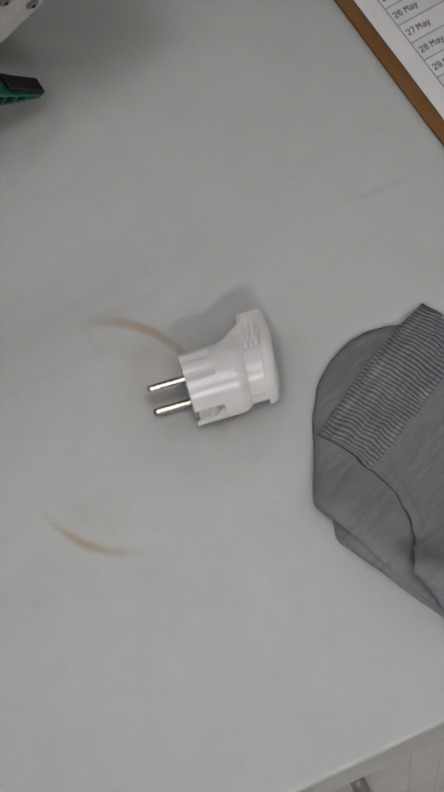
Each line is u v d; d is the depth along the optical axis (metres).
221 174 1.032
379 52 1.049
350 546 0.945
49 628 0.947
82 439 0.982
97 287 1.012
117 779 0.918
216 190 1.028
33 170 1.040
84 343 1.001
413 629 0.934
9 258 1.022
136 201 1.029
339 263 1.008
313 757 0.915
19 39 1.071
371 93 1.043
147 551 0.958
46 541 0.963
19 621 0.949
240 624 0.941
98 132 1.046
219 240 1.018
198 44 1.062
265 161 1.033
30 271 1.018
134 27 1.069
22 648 0.944
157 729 0.925
